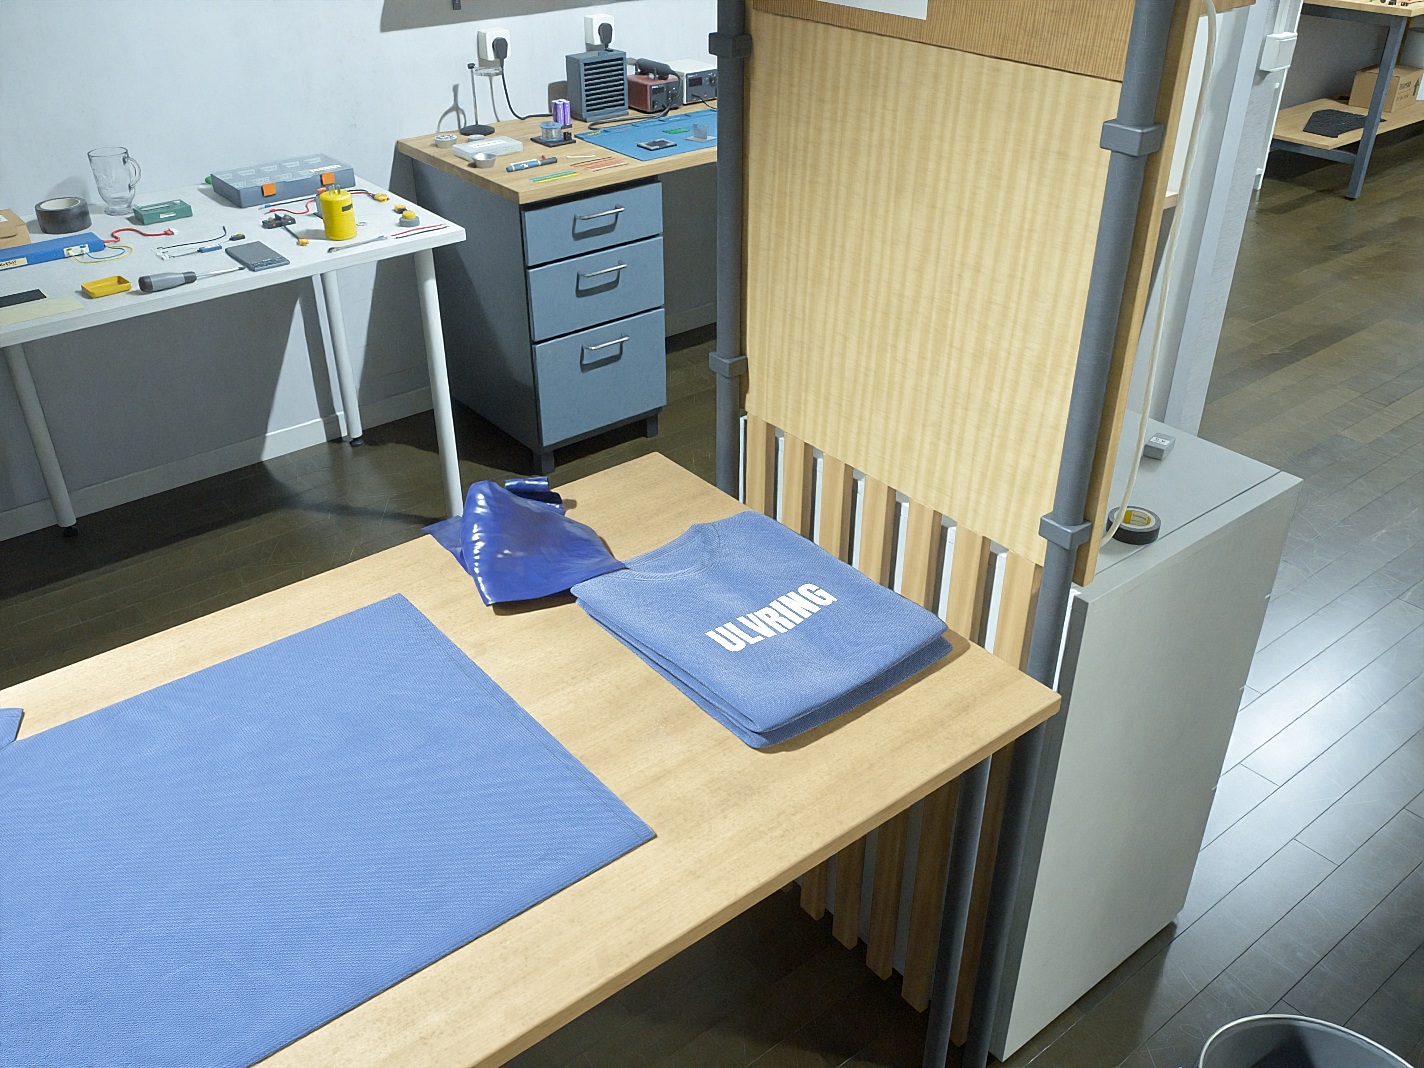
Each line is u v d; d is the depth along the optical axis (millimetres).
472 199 3061
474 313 3257
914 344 1419
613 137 3233
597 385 3237
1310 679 2547
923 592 1548
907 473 1499
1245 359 3908
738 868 1098
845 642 1330
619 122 3380
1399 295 4369
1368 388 3724
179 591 2834
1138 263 1159
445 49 3222
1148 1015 1866
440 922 1043
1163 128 1091
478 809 1155
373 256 2572
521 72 3381
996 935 1614
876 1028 1849
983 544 1443
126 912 1053
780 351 1611
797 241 1516
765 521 1526
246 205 2805
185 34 2826
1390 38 4979
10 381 2894
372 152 3212
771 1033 1843
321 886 1077
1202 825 1910
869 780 1193
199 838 1125
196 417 3208
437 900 1063
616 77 3387
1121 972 1933
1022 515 1376
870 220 1409
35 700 1300
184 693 1301
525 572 1448
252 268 2455
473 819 1144
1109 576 1417
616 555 1533
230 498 3193
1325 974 1928
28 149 2725
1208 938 1988
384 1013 972
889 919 1851
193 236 2640
